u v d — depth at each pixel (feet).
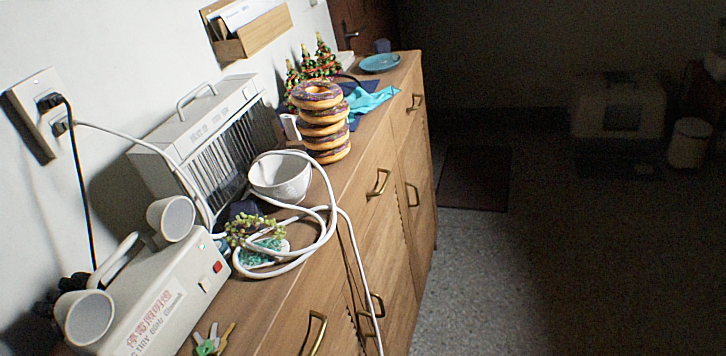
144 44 2.377
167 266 1.627
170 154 1.929
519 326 4.765
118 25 2.190
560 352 4.369
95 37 2.058
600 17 6.838
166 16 2.523
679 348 4.006
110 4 2.126
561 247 5.613
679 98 7.170
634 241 5.387
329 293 2.292
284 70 3.913
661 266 4.943
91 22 2.025
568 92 7.922
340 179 2.516
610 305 4.690
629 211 5.862
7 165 1.656
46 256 1.844
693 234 5.211
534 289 5.149
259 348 1.626
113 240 2.227
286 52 3.934
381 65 3.999
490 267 5.600
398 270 3.749
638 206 5.900
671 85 6.787
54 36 1.835
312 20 4.408
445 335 4.884
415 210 4.377
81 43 1.982
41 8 1.752
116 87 2.211
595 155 7.138
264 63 3.594
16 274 1.693
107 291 1.561
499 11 7.405
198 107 2.281
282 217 2.314
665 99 6.147
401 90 3.452
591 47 7.222
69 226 1.967
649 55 6.915
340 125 2.583
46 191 1.845
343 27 5.157
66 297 1.274
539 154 7.510
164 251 1.709
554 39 7.376
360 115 3.181
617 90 6.549
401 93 3.599
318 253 2.141
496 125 8.665
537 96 8.204
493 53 7.954
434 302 5.316
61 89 1.793
